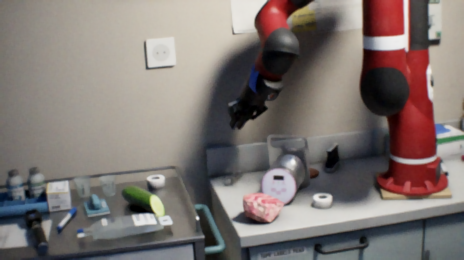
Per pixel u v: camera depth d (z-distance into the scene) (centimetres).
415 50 174.0
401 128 180.0
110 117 197.0
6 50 185.1
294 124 210.5
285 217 173.4
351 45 207.9
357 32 207.2
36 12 184.3
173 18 193.6
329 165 203.4
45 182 193.0
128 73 194.8
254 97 181.1
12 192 182.6
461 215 178.9
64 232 165.6
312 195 187.2
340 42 206.8
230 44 199.4
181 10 193.5
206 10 195.1
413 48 174.0
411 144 178.9
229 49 199.7
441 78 218.0
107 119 197.0
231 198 188.4
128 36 192.0
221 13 196.3
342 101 212.1
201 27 196.1
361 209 175.4
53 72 189.8
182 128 202.8
